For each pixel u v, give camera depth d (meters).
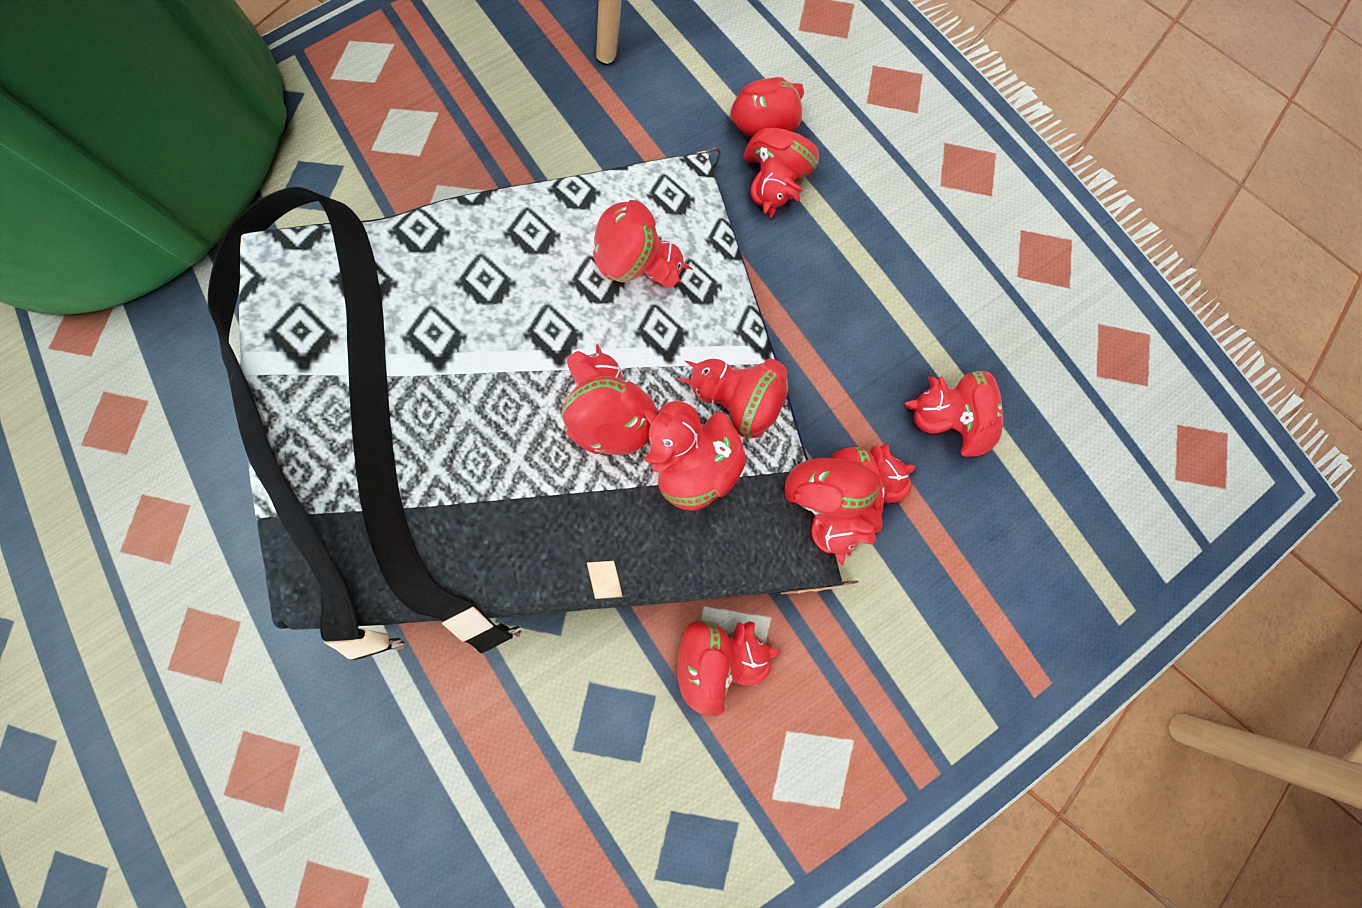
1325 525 0.635
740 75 0.763
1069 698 0.590
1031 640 0.604
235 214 0.692
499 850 0.556
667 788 0.571
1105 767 0.577
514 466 0.514
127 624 0.600
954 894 0.550
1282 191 0.739
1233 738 0.509
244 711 0.582
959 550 0.626
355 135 0.742
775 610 0.612
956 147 0.741
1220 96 0.774
